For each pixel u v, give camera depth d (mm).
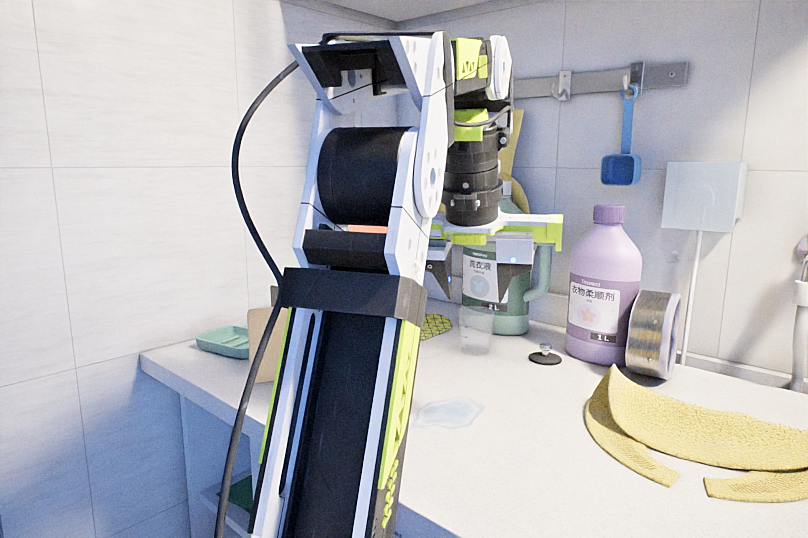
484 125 505
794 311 794
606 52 922
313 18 1052
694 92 842
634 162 857
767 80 777
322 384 310
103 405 854
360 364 307
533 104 1026
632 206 929
